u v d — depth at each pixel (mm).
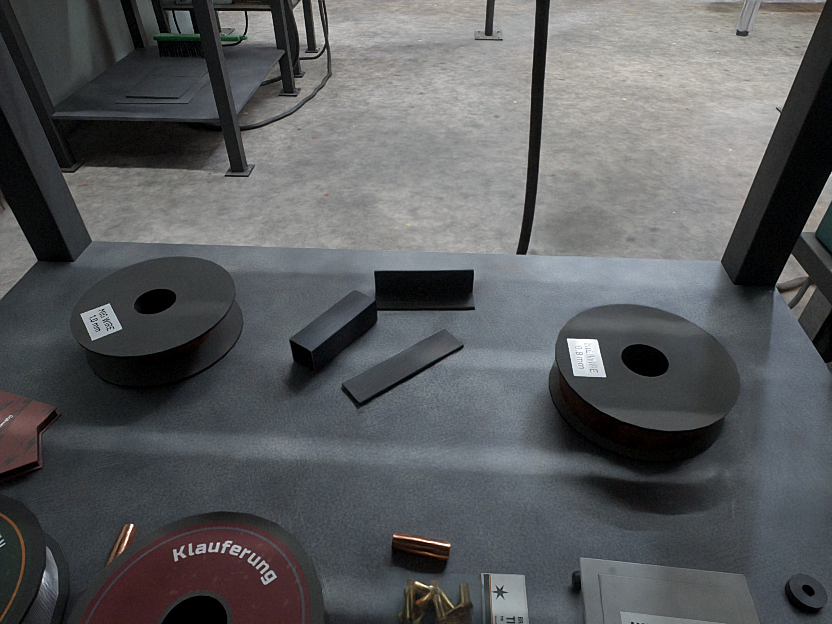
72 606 513
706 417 598
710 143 1702
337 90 2051
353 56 2336
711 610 429
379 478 609
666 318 715
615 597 437
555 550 548
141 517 577
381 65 2250
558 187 1510
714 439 639
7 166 806
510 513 577
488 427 658
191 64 1816
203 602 473
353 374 722
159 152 1684
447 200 1463
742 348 752
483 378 715
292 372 726
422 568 536
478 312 810
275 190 1509
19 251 1306
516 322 794
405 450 636
